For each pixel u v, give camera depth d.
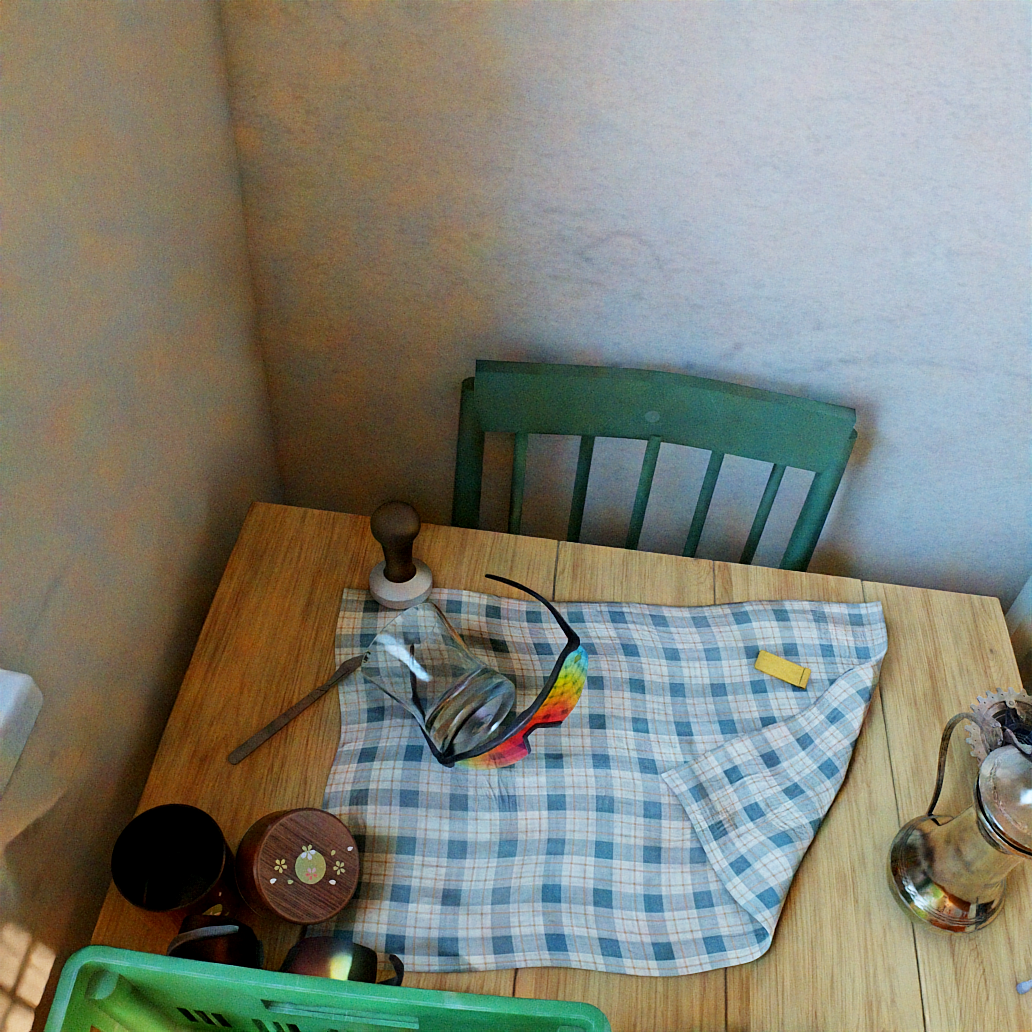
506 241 0.848
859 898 0.694
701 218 0.811
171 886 0.646
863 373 0.922
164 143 0.647
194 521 0.837
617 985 0.636
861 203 0.783
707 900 0.684
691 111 0.737
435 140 0.777
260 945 0.600
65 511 0.585
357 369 0.979
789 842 0.699
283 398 1.019
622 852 0.705
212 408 0.845
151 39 0.592
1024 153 0.728
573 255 0.853
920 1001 0.642
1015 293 0.831
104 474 0.637
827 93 0.712
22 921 0.569
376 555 0.878
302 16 0.700
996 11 0.645
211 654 0.786
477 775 0.736
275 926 0.639
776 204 0.793
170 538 0.782
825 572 1.161
